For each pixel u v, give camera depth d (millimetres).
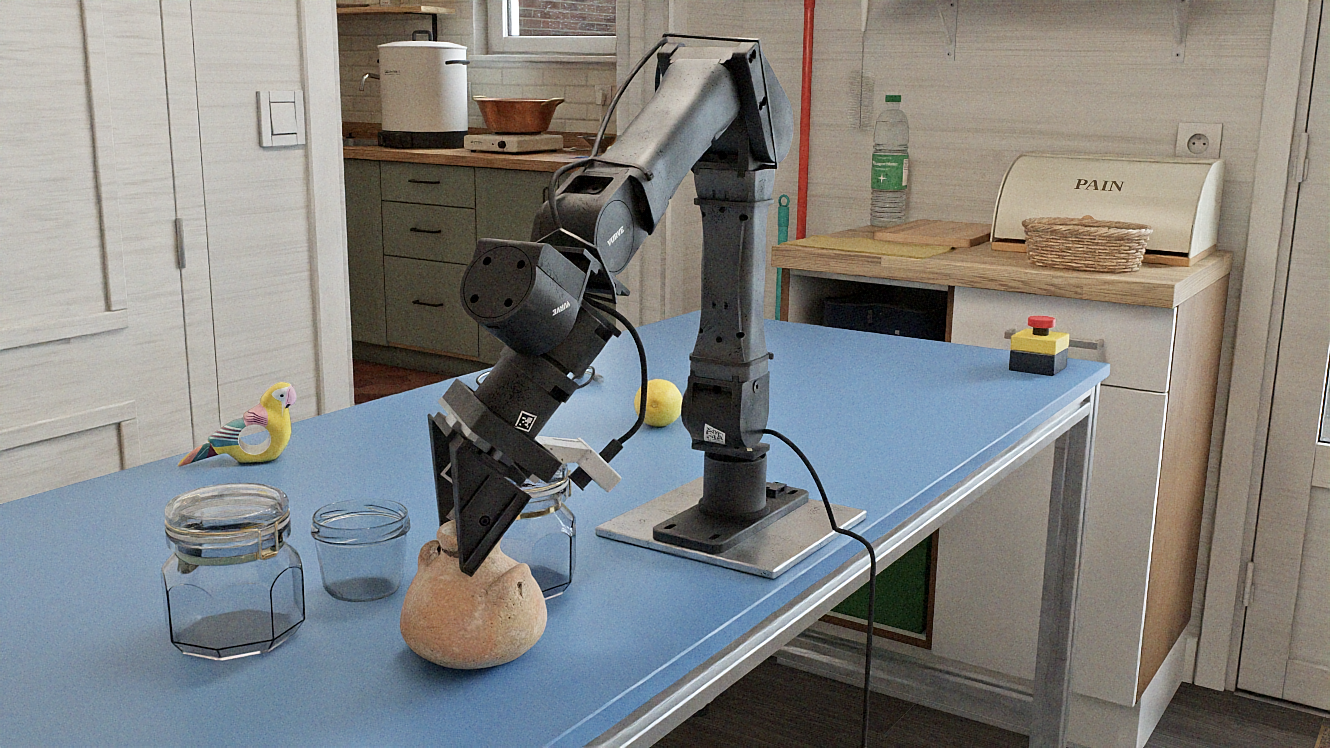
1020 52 2635
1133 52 2516
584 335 930
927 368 1947
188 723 874
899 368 1945
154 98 1726
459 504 908
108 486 1359
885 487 1388
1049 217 2329
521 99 5227
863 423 1639
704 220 1166
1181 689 2649
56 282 1645
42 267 1626
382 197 5166
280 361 1969
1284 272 2442
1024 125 2659
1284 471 2508
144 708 893
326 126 1966
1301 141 2372
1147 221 2299
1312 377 2449
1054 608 2074
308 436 1551
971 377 1893
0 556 1164
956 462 1480
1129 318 2148
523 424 929
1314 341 2436
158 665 957
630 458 1479
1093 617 2280
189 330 1824
